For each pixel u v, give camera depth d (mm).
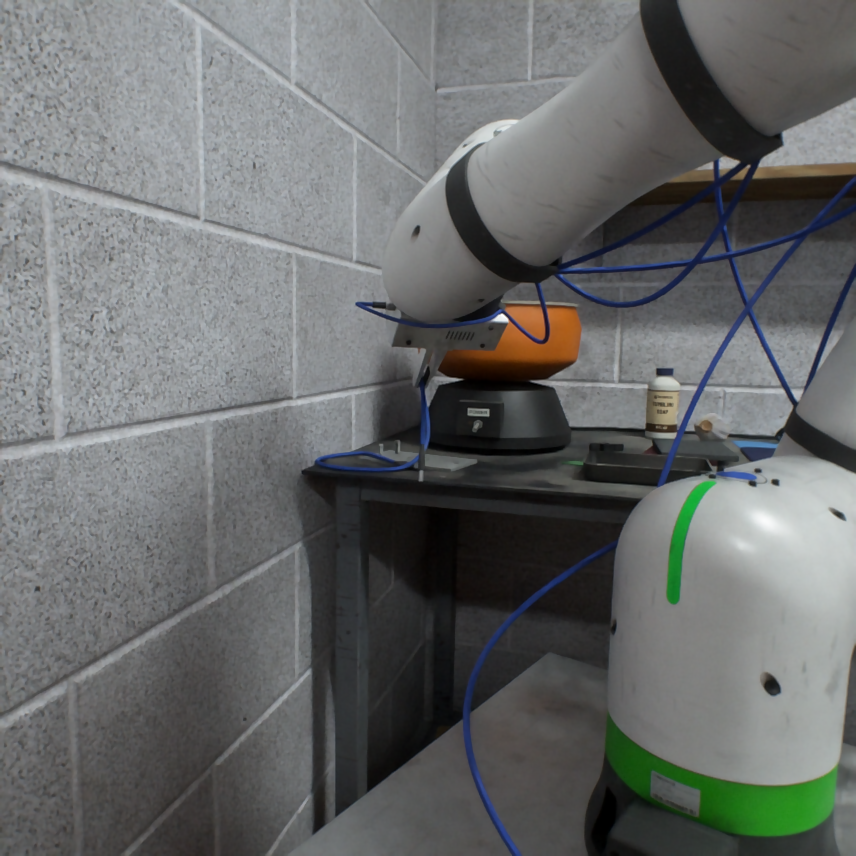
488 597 1583
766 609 365
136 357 645
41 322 540
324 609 1081
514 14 1417
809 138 1289
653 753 404
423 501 944
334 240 1041
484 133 639
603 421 1461
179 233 694
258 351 850
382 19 1172
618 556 433
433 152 1487
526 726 604
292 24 890
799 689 372
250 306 827
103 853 639
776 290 1335
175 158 682
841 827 485
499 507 913
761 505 382
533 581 1547
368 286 1178
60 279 555
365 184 1140
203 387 746
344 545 987
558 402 1167
